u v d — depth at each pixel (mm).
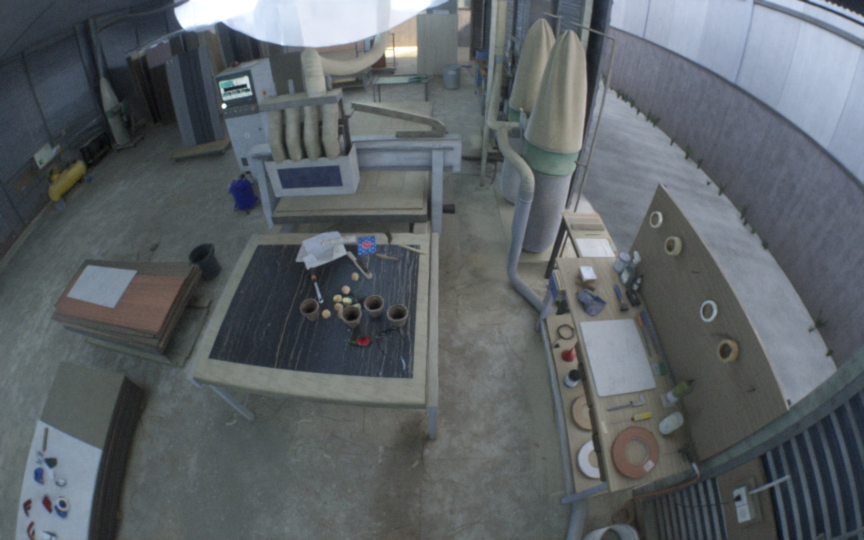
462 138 5609
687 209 4318
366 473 2055
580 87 2250
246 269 2224
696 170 5298
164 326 2268
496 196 4167
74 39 4451
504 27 3079
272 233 2652
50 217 4589
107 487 1363
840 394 511
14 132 3349
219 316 1924
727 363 1193
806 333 2532
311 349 1793
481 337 2891
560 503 1848
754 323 2770
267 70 4153
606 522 1692
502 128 2998
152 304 2359
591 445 1957
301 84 6517
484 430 2299
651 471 1267
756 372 985
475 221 4005
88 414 1640
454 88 7674
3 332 2291
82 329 2174
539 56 2756
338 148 2264
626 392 1600
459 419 2368
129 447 1865
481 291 3257
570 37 2041
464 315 3060
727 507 919
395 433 2286
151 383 2362
